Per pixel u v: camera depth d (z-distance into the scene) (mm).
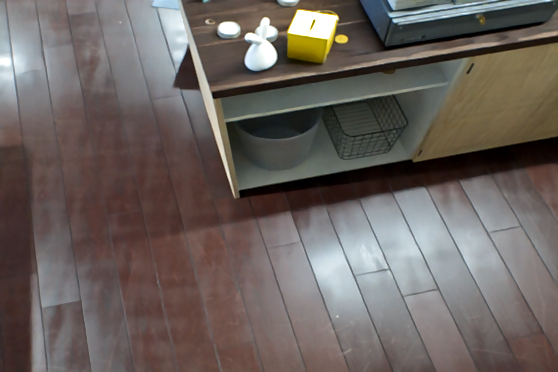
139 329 1916
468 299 1974
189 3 1452
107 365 1858
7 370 1849
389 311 1951
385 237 2088
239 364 1861
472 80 1594
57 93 2411
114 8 2661
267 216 2127
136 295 1974
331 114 2031
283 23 1419
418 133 1969
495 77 1621
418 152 2058
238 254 2051
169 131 2317
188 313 1943
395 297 1975
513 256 2054
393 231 2100
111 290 1982
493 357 1878
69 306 1954
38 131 2313
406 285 1997
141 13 2646
